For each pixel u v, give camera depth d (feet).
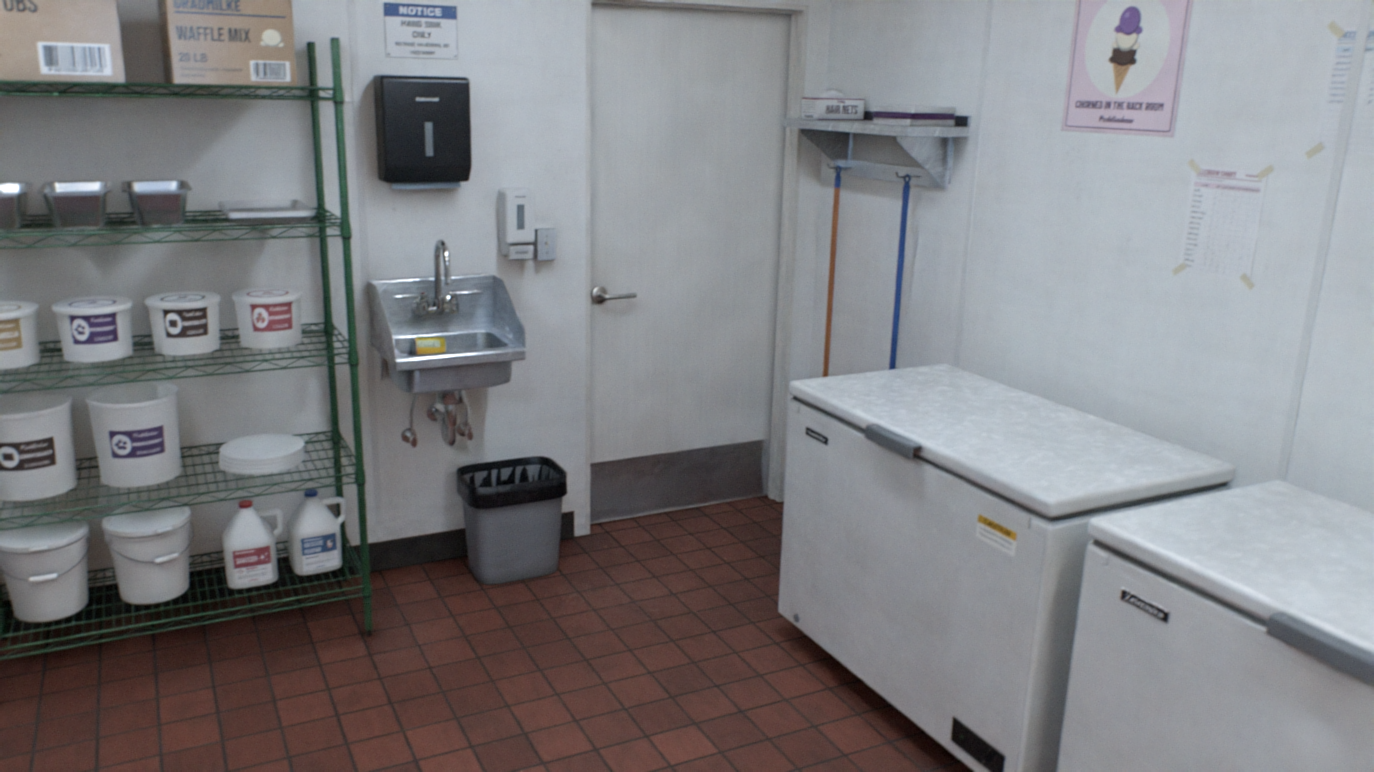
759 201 14.327
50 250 10.637
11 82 8.819
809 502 10.861
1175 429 9.754
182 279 11.231
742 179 14.132
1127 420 10.227
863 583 10.150
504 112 12.285
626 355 14.021
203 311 10.295
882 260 13.355
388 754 9.424
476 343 12.529
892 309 13.273
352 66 11.438
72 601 10.461
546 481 12.511
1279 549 7.111
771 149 14.212
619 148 13.267
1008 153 11.268
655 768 9.319
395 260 12.156
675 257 13.982
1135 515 7.631
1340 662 5.921
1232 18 8.866
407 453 12.783
